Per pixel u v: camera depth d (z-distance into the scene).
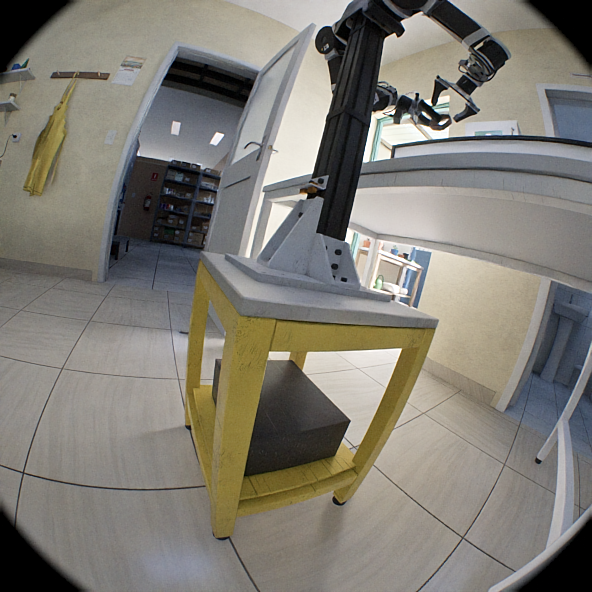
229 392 0.207
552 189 0.197
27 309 0.688
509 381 0.921
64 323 0.767
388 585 0.193
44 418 0.322
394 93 0.584
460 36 0.217
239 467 0.237
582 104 0.402
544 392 1.202
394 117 0.601
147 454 0.417
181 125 5.530
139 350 0.849
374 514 0.391
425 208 0.644
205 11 1.067
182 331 1.160
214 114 4.829
